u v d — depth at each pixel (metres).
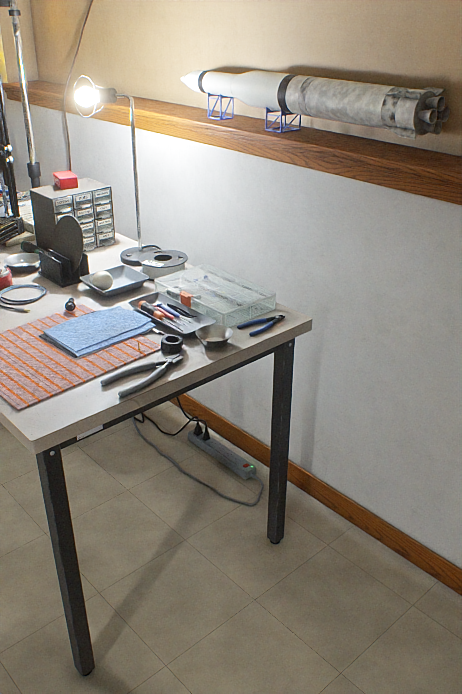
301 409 2.072
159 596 1.795
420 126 1.504
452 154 1.577
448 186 1.435
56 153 2.731
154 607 1.762
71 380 1.355
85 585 1.826
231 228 2.047
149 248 2.005
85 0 2.493
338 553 1.938
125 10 2.331
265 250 1.963
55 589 1.812
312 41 1.776
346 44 1.699
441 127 1.499
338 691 1.545
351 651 1.643
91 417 1.254
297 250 1.864
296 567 1.890
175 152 2.135
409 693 1.539
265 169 1.856
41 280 1.836
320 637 1.680
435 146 1.605
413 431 1.753
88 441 2.419
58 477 1.290
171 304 1.667
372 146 1.648
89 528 2.024
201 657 1.627
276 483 1.852
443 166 1.463
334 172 1.664
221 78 1.921
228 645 1.658
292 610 1.756
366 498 1.976
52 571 1.869
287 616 1.738
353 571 1.877
